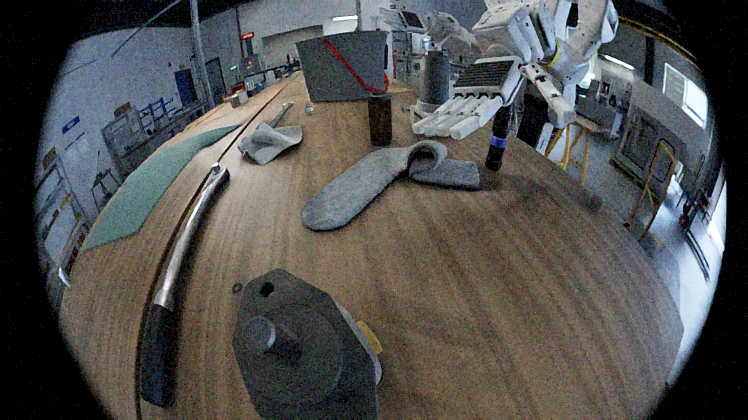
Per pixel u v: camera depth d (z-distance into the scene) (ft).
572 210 0.812
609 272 0.507
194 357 0.392
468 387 0.374
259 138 1.482
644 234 1.944
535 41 0.688
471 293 0.590
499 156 1.037
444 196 0.959
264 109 2.817
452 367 0.426
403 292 0.619
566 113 0.392
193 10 5.615
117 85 5.228
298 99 2.999
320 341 0.257
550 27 0.659
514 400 0.310
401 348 0.484
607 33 0.673
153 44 7.988
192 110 8.024
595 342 0.337
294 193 1.046
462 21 21.895
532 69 0.576
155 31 7.460
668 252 1.746
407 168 1.096
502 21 0.605
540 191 0.945
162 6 6.448
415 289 0.623
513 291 0.569
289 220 0.894
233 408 0.301
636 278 0.422
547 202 0.875
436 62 1.207
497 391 0.346
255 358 0.225
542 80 0.540
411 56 15.715
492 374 0.387
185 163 1.586
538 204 0.870
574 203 0.849
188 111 7.648
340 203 0.916
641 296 0.349
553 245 0.677
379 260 0.718
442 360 0.445
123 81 5.793
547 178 1.033
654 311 0.252
